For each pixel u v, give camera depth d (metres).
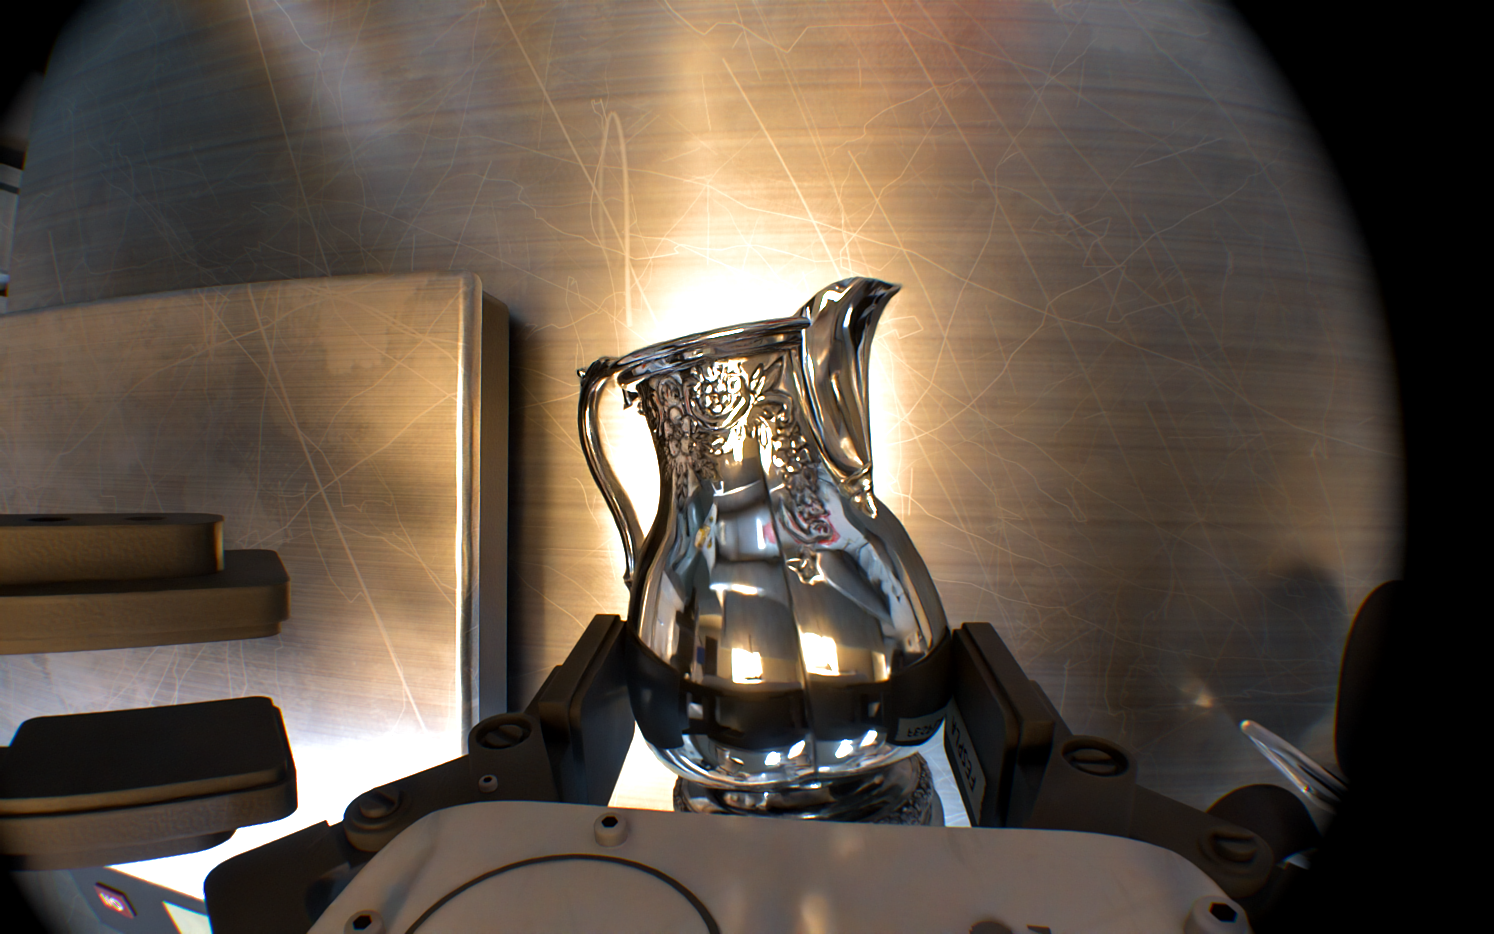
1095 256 0.165
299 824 0.164
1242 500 0.161
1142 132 0.161
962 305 0.172
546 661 0.195
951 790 0.177
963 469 0.173
